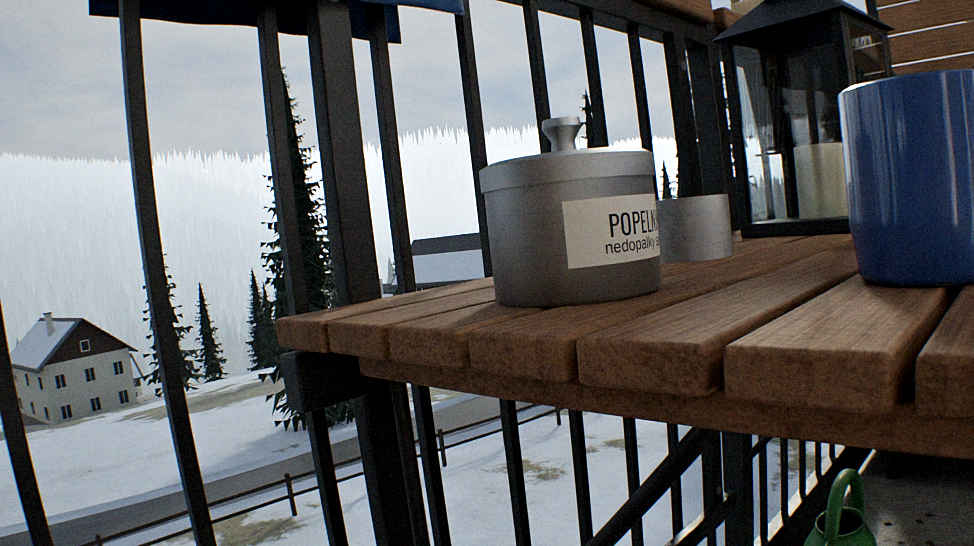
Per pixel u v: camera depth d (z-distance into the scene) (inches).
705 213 20.02
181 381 16.31
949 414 6.32
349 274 19.01
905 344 7.39
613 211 13.23
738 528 40.58
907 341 7.50
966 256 9.87
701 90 38.38
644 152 13.69
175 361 16.22
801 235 26.72
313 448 19.40
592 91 30.06
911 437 7.24
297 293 18.88
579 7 28.57
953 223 9.82
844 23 23.88
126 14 15.23
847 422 7.82
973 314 7.93
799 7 25.26
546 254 13.39
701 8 35.49
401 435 18.16
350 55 19.09
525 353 10.77
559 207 13.18
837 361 7.18
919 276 10.37
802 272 14.55
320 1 18.33
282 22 20.88
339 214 18.82
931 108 9.73
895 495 57.90
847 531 45.55
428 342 12.55
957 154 9.65
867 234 11.15
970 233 9.77
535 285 13.61
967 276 9.95
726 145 38.68
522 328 11.35
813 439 8.19
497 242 14.34
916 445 7.21
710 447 35.59
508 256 14.02
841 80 24.13
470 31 24.12
